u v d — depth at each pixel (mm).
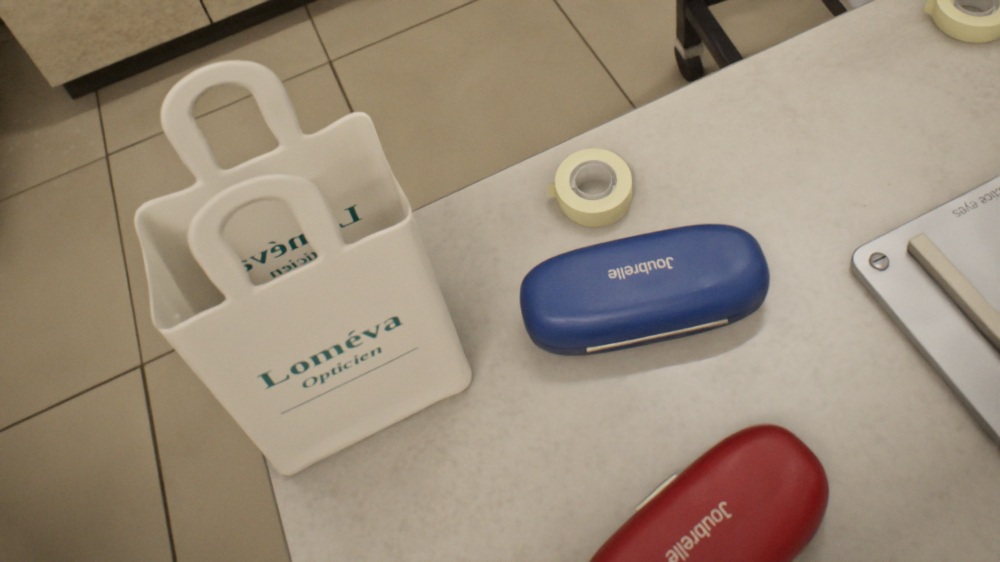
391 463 584
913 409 556
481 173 1633
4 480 1391
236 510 1306
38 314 1582
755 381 582
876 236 636
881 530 516
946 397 558
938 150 673
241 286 452
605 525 540
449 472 575
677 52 1693
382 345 536
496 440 583
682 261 601
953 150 671
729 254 599
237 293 454
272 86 487
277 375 512
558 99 1719
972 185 650
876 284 602
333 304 491
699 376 590
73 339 1537
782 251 639
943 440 542
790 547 487
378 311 512
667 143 716
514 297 648
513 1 1915
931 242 604
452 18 1910
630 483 553
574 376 603
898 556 506
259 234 555
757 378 583
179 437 1392
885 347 584
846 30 764
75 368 1500
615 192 671
